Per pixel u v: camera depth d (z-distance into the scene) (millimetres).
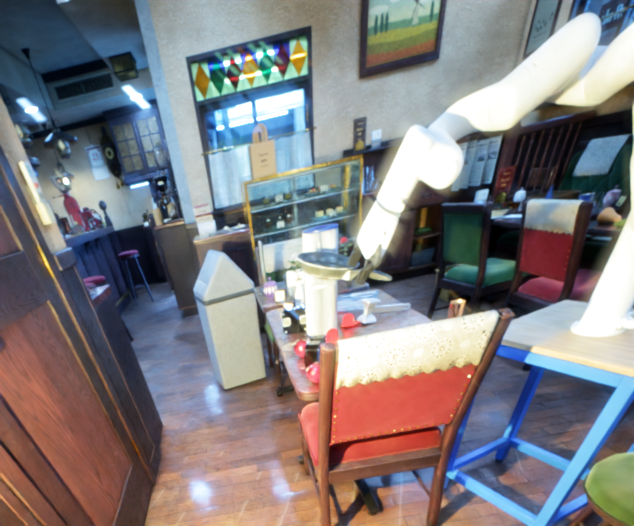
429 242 4118
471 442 1760
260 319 3443
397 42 3188
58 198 6159
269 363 2877
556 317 1078
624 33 660
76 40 3926
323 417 1030
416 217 4081
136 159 5700
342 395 973
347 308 1571
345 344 845
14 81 3856
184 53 3128
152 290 6551
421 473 1655
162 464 2091
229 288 2257
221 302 2293
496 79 3409
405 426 1101
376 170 3765
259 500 1708
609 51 686
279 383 2529
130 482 1621
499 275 2410
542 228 1881
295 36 3131
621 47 662
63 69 4543
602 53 711
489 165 3659
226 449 2094
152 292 6397
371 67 3260
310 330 1378
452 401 1032
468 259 2414
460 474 1409
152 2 2930
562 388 1972
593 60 737
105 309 1754
